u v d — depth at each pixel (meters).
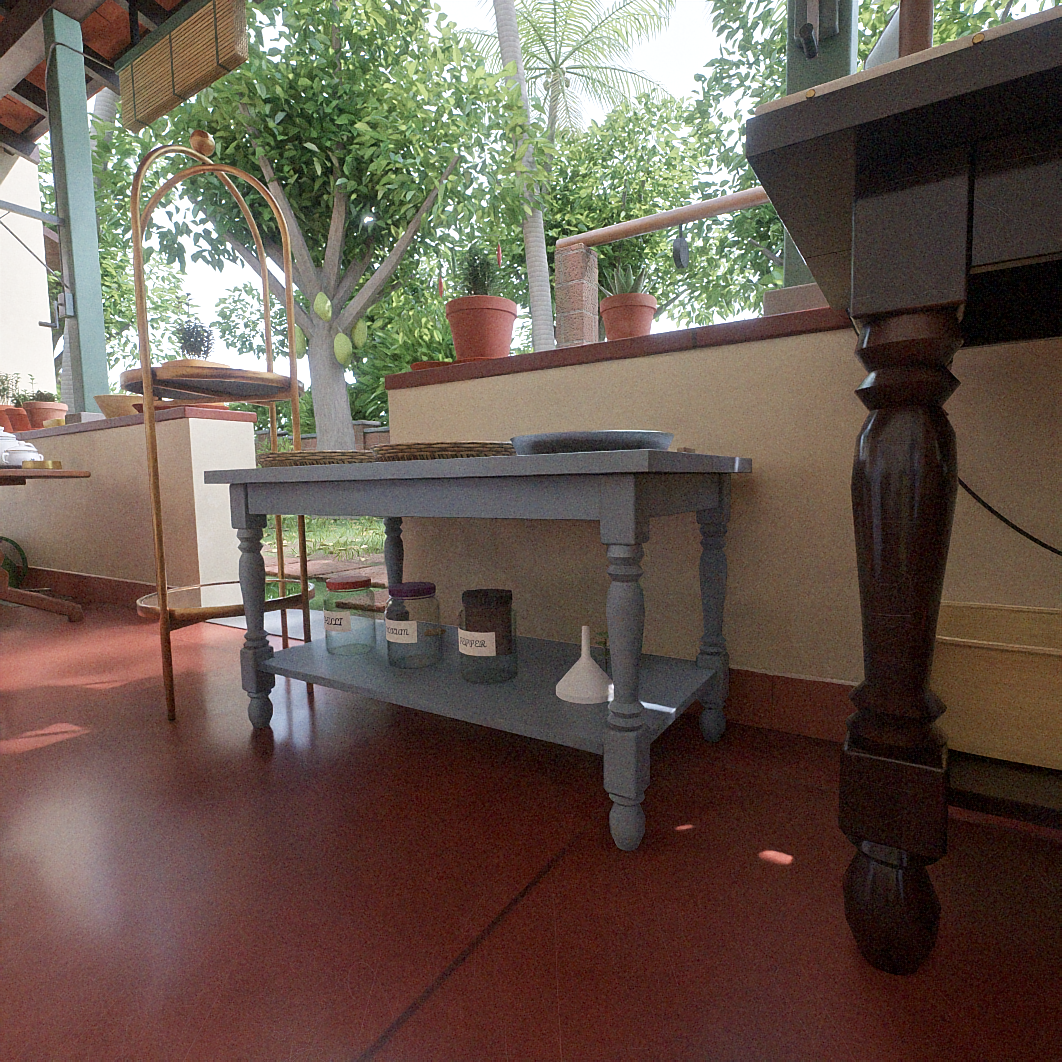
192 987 0.598
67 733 1.231
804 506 1.124
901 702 0.568
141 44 2.686
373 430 12.313
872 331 0.558
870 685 0.594
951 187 0.507
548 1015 0.558
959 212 0.506
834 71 1.103
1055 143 0.477
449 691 1.020
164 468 2.320
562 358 1.351
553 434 0.801
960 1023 0.542
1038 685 0.573
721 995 0.576
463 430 1.535
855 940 0.624
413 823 0.879
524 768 1.041
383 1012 0.565
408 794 0.962
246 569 1.203
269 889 0.741
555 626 1.436
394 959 0.628
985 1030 0.534
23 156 3.915
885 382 0.548
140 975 0.614
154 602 1.369
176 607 1.288
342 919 0.687
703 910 0.690
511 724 0.888
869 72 0.473
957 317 0.547
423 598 1.146
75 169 2.729
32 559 3.072
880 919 0.584
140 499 2.438
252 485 1.175
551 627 1.443
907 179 0.523
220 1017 0.563
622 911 0.691
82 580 2.756
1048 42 0.413
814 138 0.493
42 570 2.987
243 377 1.287
